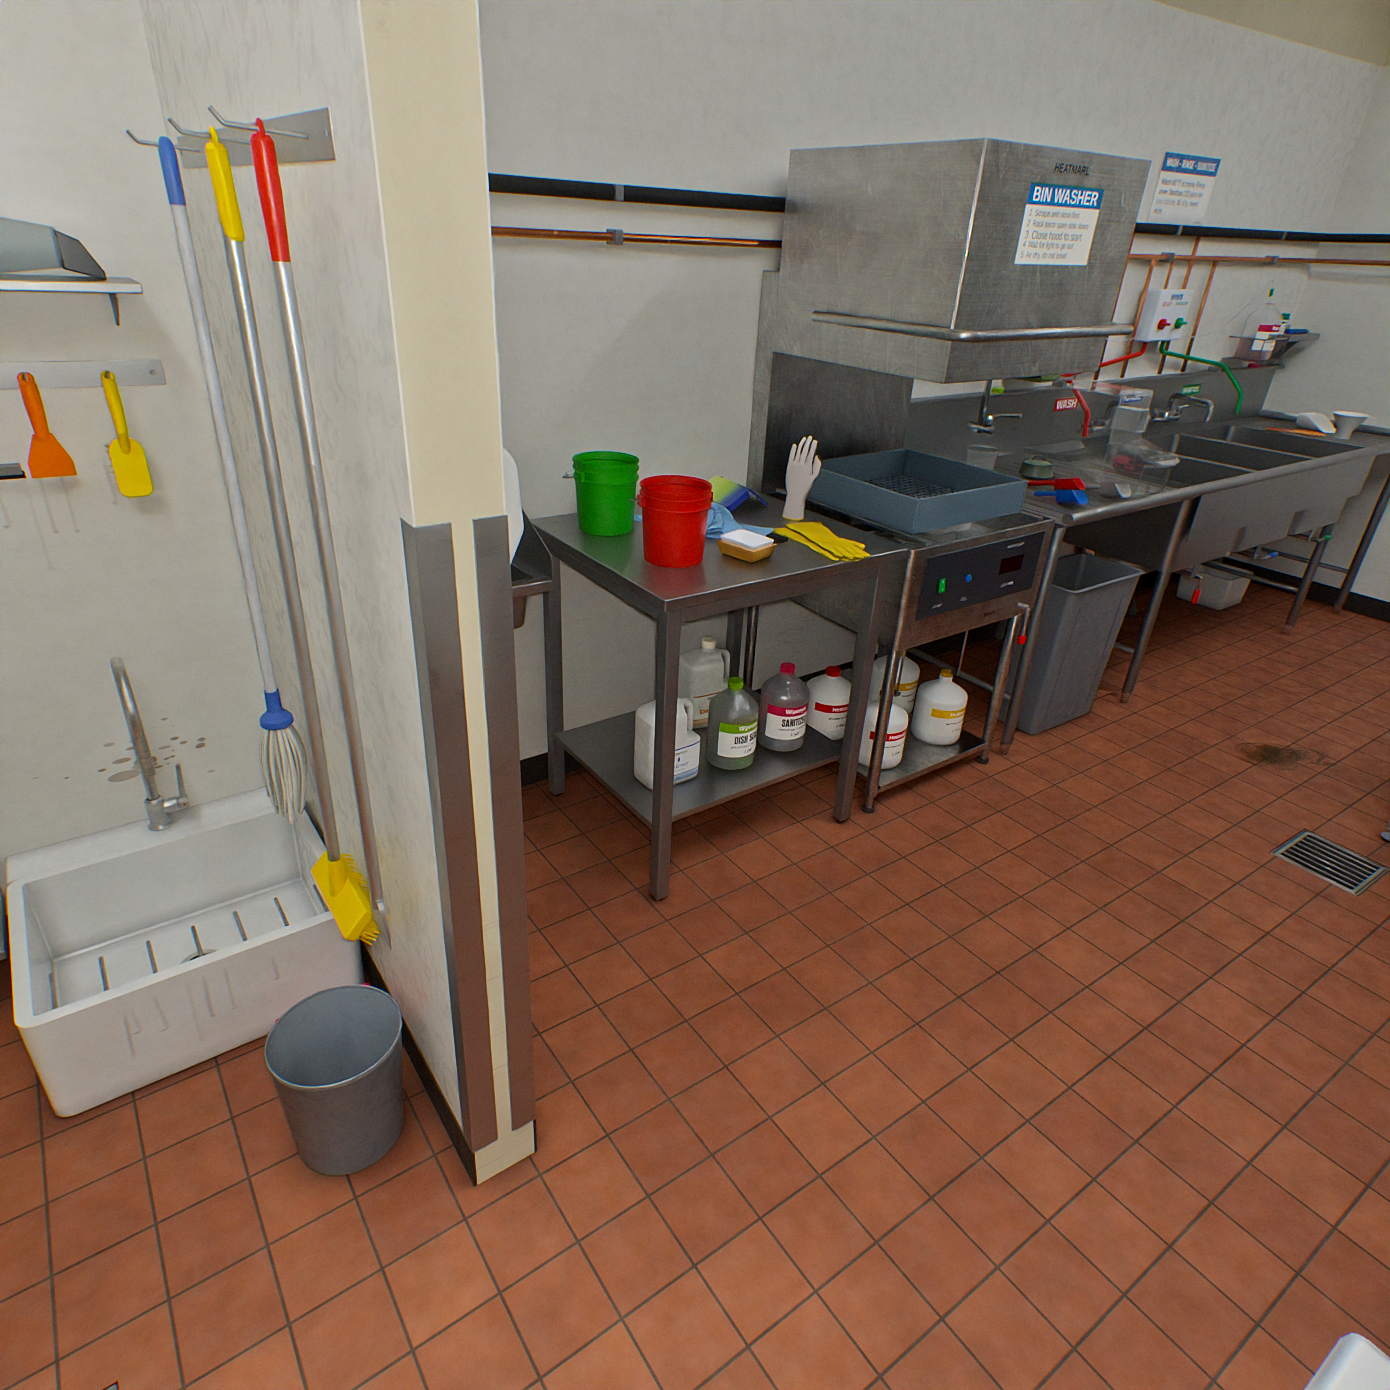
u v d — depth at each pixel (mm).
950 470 2961
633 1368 1459
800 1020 2106
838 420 2977
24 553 1901
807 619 3416
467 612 1212
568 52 2127
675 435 2727
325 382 1287
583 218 2300
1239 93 3653
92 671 2063
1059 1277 1619
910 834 2787
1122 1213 1731
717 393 2756
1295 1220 1741
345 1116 1641
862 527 3241
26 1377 1425
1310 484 3727
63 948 2141
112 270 1800
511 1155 1742
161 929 2241
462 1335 1491
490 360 1093
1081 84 3129
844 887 2544
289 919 2289
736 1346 1494
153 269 1836
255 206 1365
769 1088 1936
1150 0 3160
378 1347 1472
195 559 2092
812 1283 1586
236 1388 1417
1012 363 2350
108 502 1950
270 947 1912
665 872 2416
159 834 2208
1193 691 3798
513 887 1458
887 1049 2044
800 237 2506
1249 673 3988
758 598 2204
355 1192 1695
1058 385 3667
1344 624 4573
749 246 2578
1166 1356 1518
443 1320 1509
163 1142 1772
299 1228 1634
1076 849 2759
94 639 2039
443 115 961
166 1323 1494
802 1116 1879
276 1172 1725
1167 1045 2098
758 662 3353
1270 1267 1659
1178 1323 1565
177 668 2165
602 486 2320
